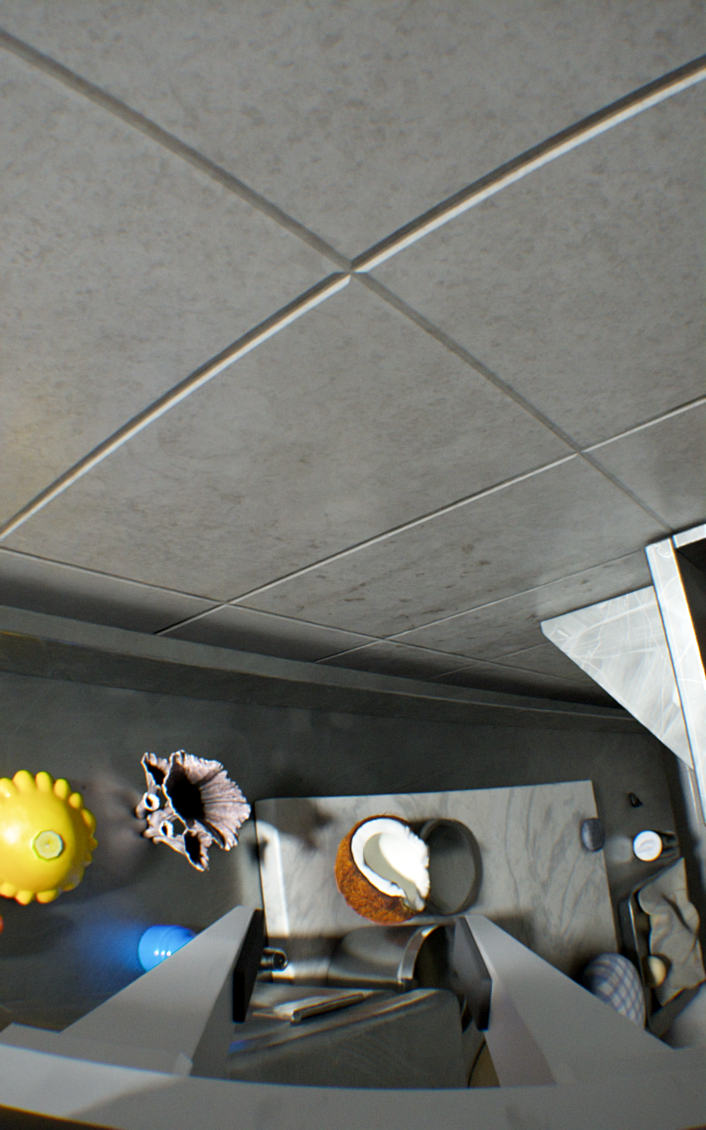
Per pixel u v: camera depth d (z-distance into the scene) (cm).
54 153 18.7
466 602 64.3
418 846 72.4
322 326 28.4
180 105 18.1
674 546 53.7
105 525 42.0
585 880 114.6
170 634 63.0
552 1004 9.8
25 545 43.0
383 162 21.1
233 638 66.1
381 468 39.9
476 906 88.4
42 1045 6.9
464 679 95.5
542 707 105.0
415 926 66.2
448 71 18.1
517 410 35.9
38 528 41.2
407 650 77.4
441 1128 5.1
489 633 75.2
